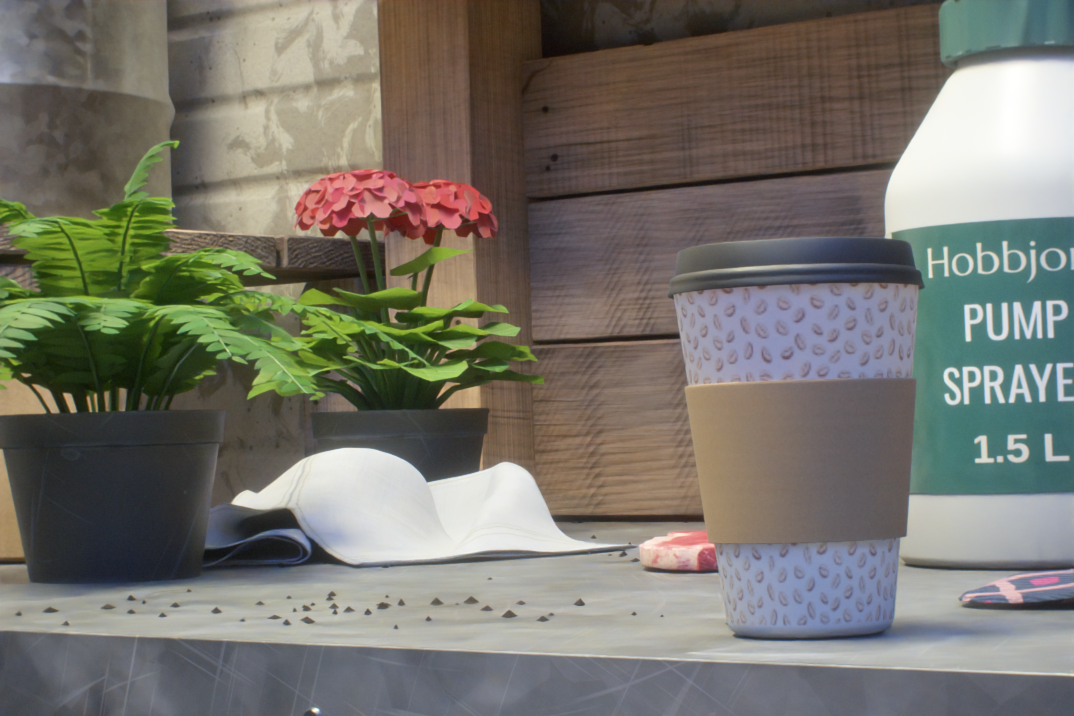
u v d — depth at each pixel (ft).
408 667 2.078
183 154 5.585
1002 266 2.848
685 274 2.066
